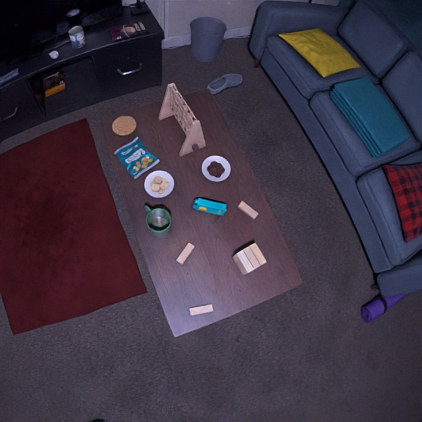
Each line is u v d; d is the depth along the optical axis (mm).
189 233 1046
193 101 1234
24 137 1628
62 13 1130
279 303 1408
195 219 1064
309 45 1322
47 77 1649
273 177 1631
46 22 1133
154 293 1392
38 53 1252
